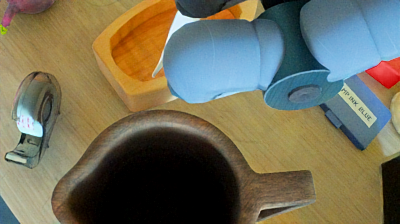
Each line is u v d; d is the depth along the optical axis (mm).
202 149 236
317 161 400
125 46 399
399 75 426
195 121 212
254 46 55
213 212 324
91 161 189
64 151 365
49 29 423
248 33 56
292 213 372
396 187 364
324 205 380
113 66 360
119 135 199
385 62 428
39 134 336
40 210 336
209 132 211
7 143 358
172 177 349
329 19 52
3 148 355
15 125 368
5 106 375
